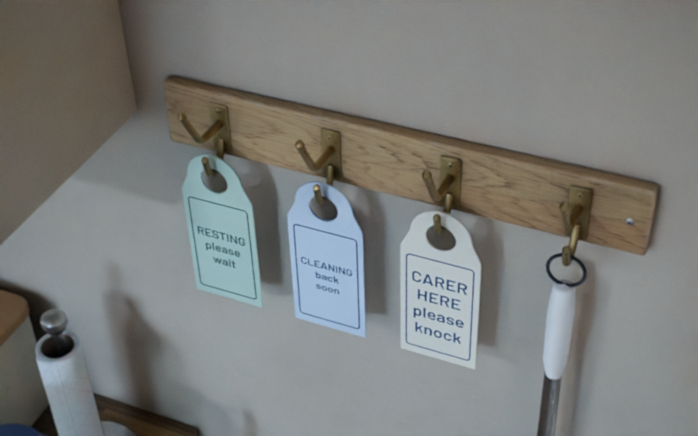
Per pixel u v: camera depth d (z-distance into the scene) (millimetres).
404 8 1098
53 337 1480
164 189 1391
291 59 1191
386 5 1104
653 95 1045
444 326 1268
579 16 1028
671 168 1083
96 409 1545
